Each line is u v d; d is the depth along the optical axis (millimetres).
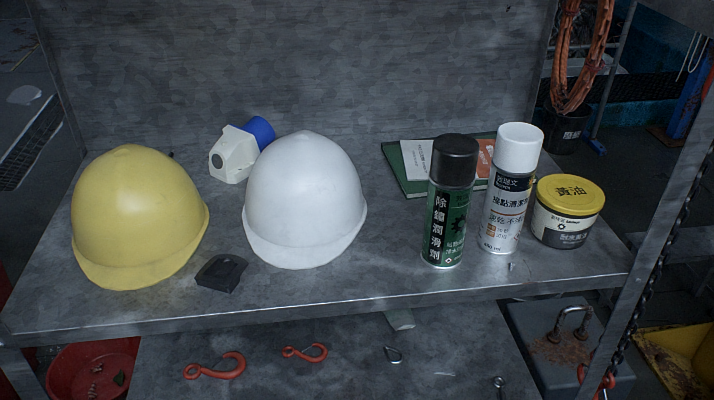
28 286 774
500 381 1242
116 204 759
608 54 5370
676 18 713
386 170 1034
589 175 3184
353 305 760
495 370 1267
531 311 1837
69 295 760
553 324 1790
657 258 784
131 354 2092
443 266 801
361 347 1321
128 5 938
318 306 751
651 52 4760
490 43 1074
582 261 822
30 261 818
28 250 2615
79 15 937
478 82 1122
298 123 1121
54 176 3157
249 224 872
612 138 3557
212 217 910
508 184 754
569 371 1637
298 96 1085
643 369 2058
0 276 1794
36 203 2935
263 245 838
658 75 3959
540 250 843
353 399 1202
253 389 1223
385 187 986
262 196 819
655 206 2930
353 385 1232
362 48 1043
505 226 797
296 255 819
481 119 1178
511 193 761
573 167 3257
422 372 1262
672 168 3251
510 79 1129
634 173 3204
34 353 2033
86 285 776
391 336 1349
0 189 3056
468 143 711
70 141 3501
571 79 3875
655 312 2297
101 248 777
